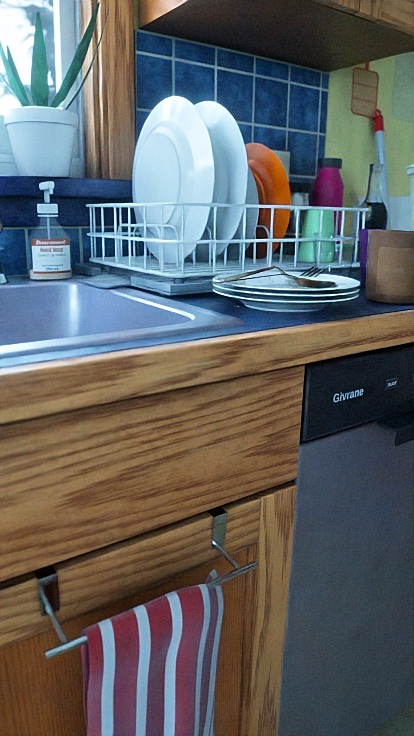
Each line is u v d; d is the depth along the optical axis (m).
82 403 0.431
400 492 0.787
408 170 0.914
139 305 0.725
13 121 0.841
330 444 0.662
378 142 1.383
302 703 0.779
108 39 0.941
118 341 0.487
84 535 0.480
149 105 1.027
